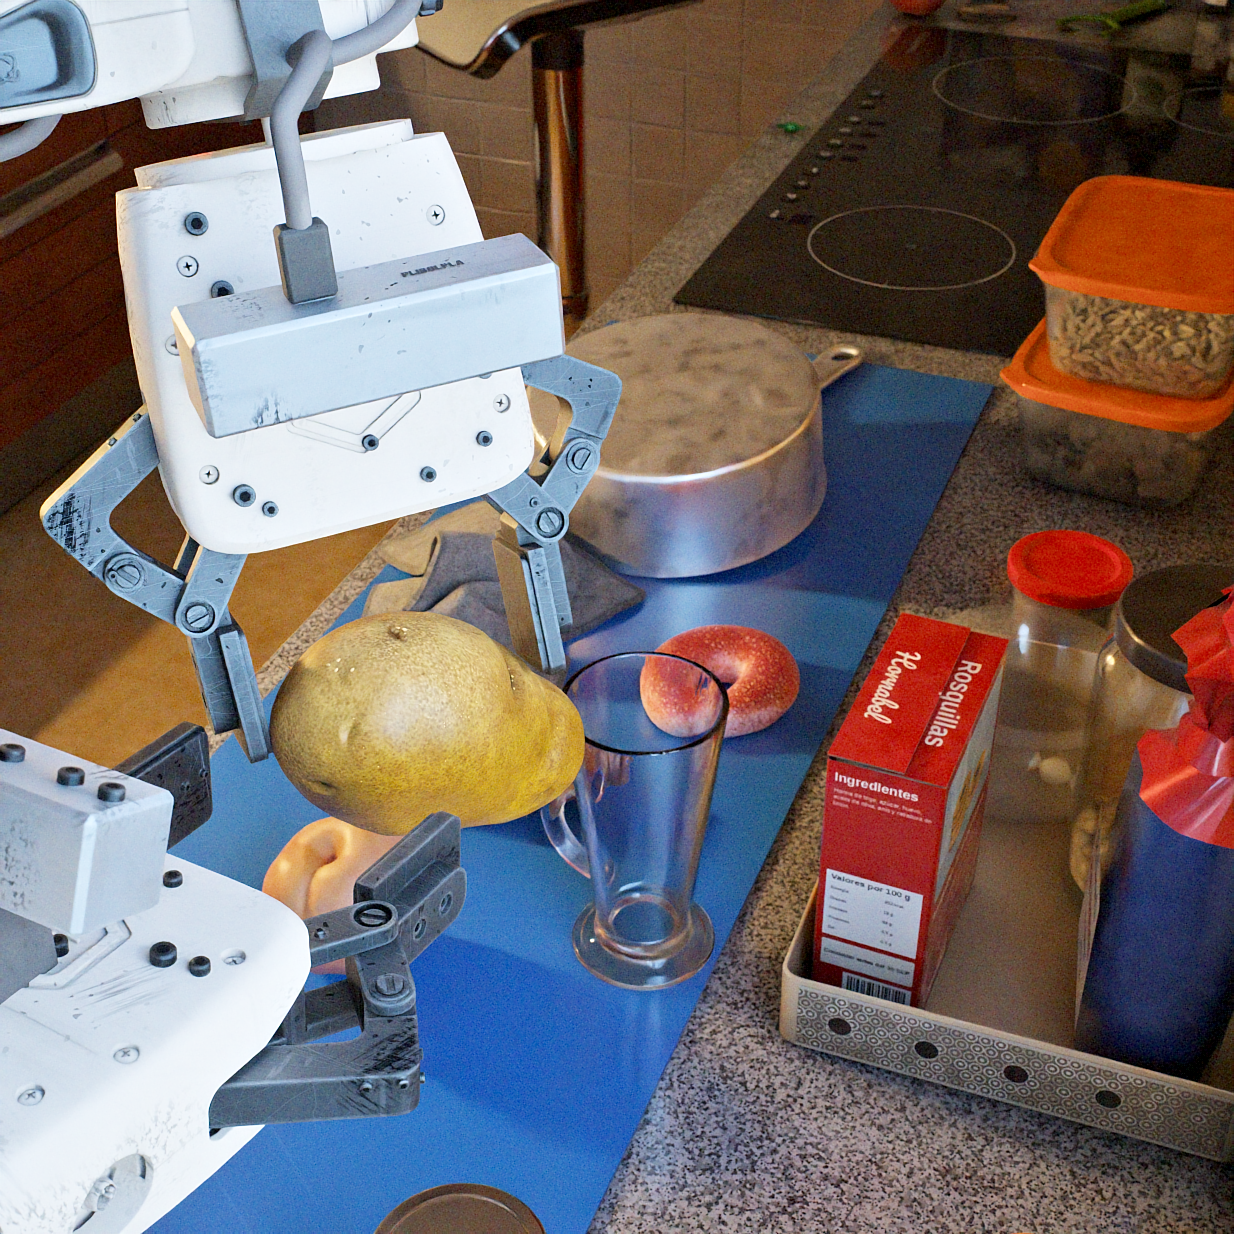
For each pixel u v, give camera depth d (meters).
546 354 0.446
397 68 3.294
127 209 0.465
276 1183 0.779
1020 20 2.135
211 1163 0.399
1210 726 0.688
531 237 3.381
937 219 1.639
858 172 1.734
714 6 3.012
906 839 0.781
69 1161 0.357
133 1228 0.382
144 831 0.352
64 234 2.792
